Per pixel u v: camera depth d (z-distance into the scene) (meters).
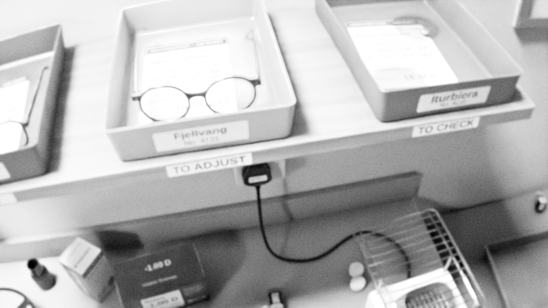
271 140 0.505
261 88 0.557
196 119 0.461
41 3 0.592
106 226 0.939
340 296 0.905
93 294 0.866
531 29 0.799
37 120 0.534
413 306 0.734
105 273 0.881
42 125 0.474
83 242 0.859
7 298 0.824
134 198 0.910
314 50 0.614
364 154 0.952
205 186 0.926
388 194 1.034
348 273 0.939
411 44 0.616
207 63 0.593
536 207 1.105
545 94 0.937
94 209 0.910
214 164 0.500
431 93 0.498
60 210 0.892
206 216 0.964
